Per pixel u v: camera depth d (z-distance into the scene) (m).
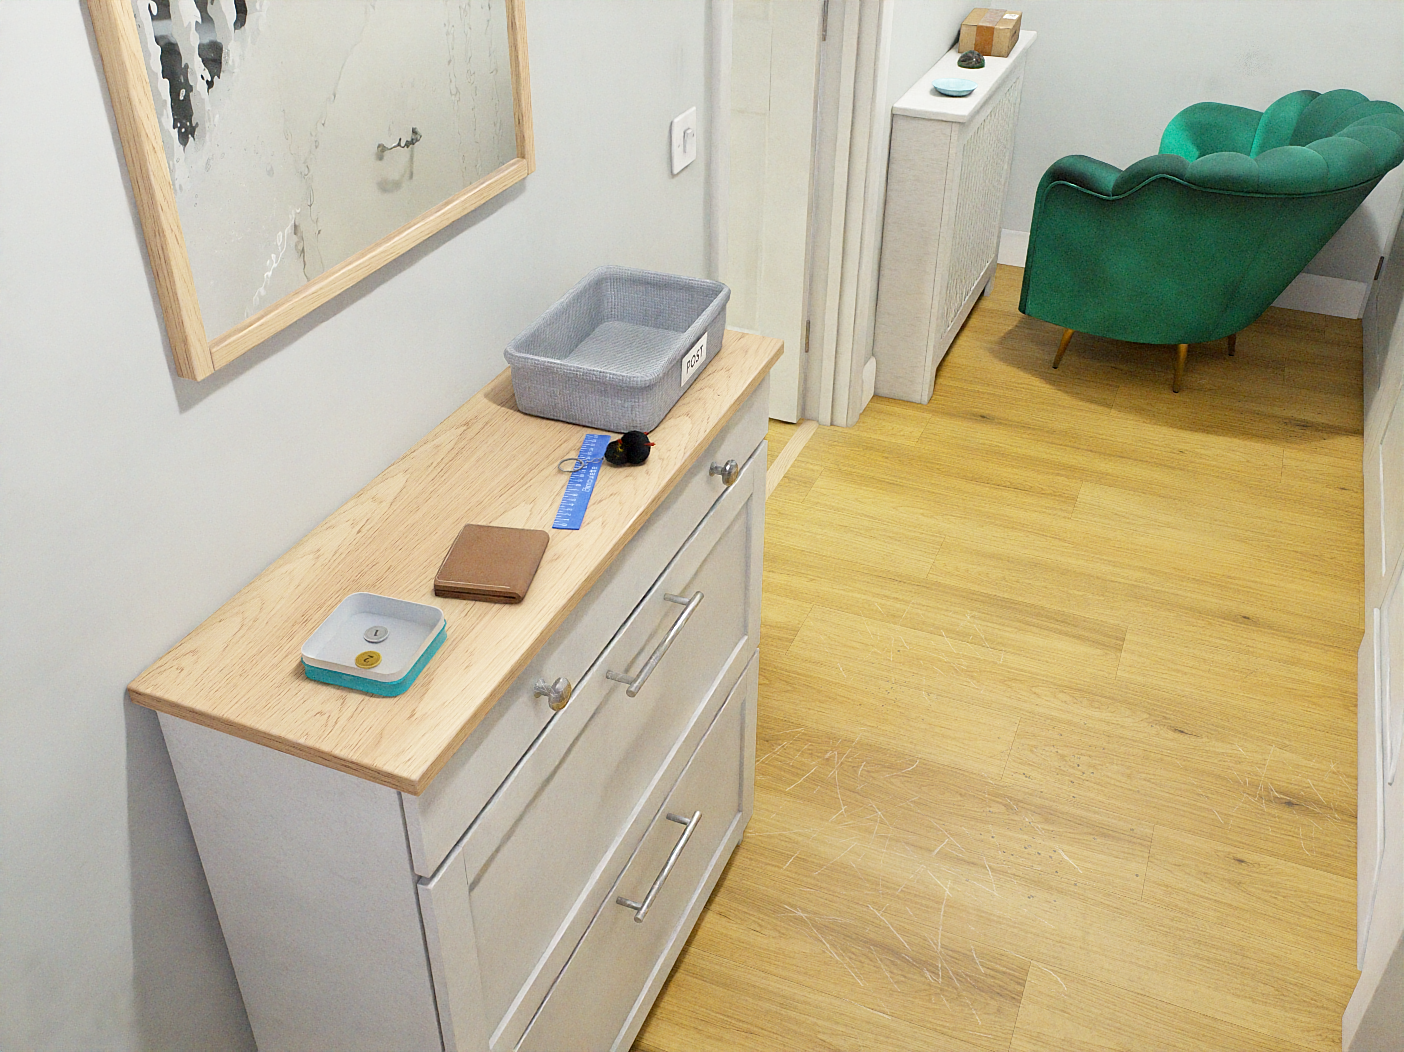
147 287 1.110
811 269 3.379
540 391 1.573
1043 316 3.726
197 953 1.381
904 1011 2.047
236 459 1.265
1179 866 2.296
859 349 3.462
